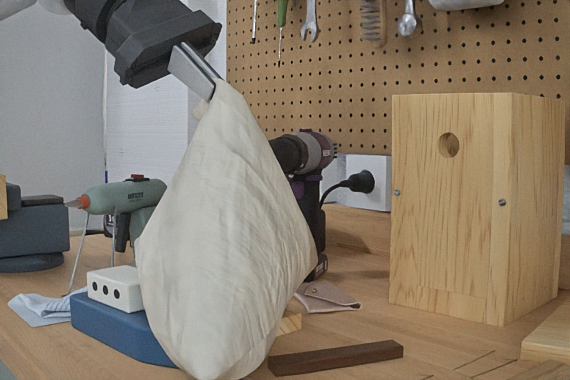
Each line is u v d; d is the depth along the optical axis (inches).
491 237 24.49
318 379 19.65
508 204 23.85
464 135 25.11
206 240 19.74
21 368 21.30
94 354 21.46
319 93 43.14
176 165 55.93
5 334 23.03
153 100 58.65
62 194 69.33
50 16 66.47
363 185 38.93
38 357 20.78
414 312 26.89
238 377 18.71
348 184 38.56
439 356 21.41
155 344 20.53
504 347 21.96
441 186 26.09
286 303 22.36
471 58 33.52
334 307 27.26
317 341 23.36
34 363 20.19
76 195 70.47
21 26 64.37
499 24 31.90
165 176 57.60
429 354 21.66
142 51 22.52
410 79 36.98
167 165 57.20
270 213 21.96
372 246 39.69
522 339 22.70
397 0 37.23
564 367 17.81
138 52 22.55
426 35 35.78
